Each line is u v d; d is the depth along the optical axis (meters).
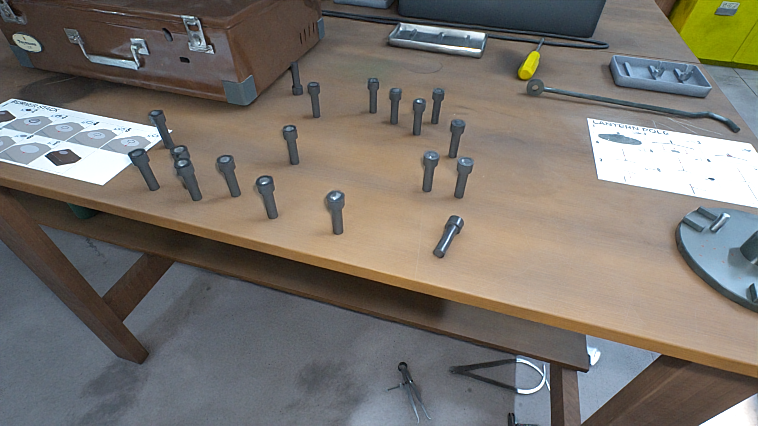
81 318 1.028
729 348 0.338
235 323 1.286
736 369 0.337
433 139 0.563
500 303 0.368
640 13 1.015
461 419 1.088
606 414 0.627
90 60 0.621
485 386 1.156
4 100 0.615
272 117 0.597
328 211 0.450
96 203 0.457
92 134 0.551
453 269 0.393
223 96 0.602
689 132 0.594
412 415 1.093
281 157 0.523
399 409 1.103
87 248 1.501
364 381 1.158
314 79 0.694
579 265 0.401
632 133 0.587
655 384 0.515
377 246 0.413
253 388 1.136
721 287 0.376
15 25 0.627
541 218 0.450
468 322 1.010
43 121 0.572
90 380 1.141
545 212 0.457
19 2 0.591
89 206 0.467
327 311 1.326
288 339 1.249
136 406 1.093
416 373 1.179
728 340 0.343
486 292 0.374
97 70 0.642
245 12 0.551
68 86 0.652
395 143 0.554
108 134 0.552
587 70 0.749
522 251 0.412
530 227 0.439
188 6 0.553
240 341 1.240
